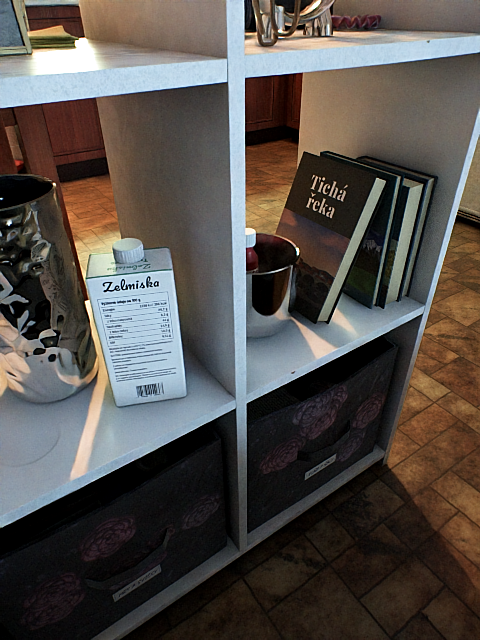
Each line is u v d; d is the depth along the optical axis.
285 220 0.714
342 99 0.725
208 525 0.709
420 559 0.806
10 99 0.279
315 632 0.715
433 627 0.718
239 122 0.376
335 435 0.797
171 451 0.873
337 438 0.807
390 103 0.655
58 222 0.473
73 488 0.472
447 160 0.612
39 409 0.548
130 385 0.532
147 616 0.696
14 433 0.518
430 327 1.373
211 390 0.571
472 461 0.974
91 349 0.580
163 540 0.627
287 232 0.710
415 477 0.944
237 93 0.363
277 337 0.662
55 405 0.554
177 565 0.711
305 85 0.780
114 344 0.494
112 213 2.152
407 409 1.100
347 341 0.652
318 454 0.755
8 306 0.473
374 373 0.773
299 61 0.382
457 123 0.584
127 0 0.445
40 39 0.447
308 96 0.783
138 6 0.431
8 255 0.441
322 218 0.656
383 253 0.670
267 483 0.744
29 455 0.493
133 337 0.493
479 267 1.673
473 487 0.923
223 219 0.433
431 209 0.658
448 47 0.475
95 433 0.517
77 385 0.562
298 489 0.821
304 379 0.949
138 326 0.486
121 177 0.632
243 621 0.729
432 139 0.620
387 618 0.730
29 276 0.461
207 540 0.731
